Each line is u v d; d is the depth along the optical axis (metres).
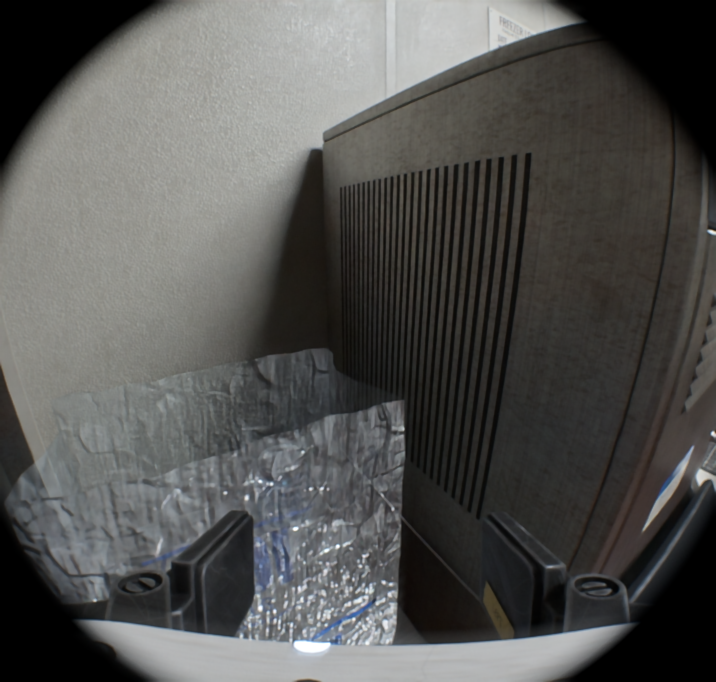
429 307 0.409
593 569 0.271
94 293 0.491
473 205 0.328
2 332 0.434
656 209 0.197
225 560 0.084
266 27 0.495
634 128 0.195
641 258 0.211
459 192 0.341
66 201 0.438
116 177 0.463
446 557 0.458
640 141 0.195
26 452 0.486
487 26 0.694
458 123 0.324
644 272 0.211
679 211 0.185
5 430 0.461
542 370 0.294
